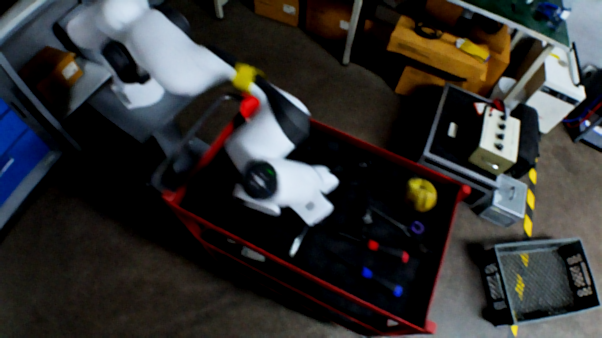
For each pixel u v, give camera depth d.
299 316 1.474
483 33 1.968
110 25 0.665
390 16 2.131
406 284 0.789
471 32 1.959
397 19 2.124
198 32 2.433
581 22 1.944
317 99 2.163
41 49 1.809
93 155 1.819
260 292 1.515
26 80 1.590
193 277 1.525
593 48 2.030
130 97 1.085
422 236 0.857
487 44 1.947
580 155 2.105
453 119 1.783
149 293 1.468
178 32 0.593
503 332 1.483
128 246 1.572
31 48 1.739
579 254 1.719
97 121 1.945
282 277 1.082
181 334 1.391
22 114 1.310
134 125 1.083
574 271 1.663
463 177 1.647
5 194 1.398
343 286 0.777
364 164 0.920
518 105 1.905
